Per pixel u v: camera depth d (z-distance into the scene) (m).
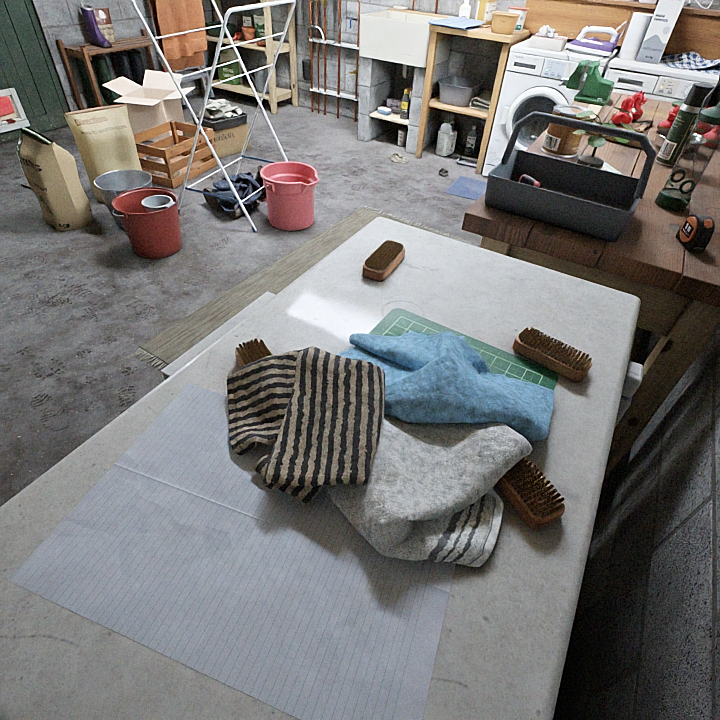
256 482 0.558
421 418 0.598
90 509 0.521
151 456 0.576
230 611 0.452
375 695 0.409
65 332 1.992
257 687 0.409
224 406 0.642
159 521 0.515
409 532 0.500
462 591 0.479
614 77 2.816
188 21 2.481
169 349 1.945
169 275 2.352
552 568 0.502
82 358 1.884
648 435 1.294
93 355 1.900
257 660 0.424
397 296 0.861
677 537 0.852
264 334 0.759
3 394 1.722
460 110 3.443
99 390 1.764
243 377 0.640
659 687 0.700
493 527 0.523
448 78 3.638
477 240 2.817
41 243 2.503
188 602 0.456
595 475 0.595
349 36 4.053
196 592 0.463
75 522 0.509
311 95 4.458
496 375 0.697
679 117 1.314
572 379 0.716
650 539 0.974
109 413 1.686
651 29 2.731
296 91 4.576
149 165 3.055
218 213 2.877
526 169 1.204
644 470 1.200
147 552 0.489
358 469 0.518
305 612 0.456
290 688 0.410
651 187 1.254
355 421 0.555
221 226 2.758
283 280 2.363
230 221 2.810
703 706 0.583
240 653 0.427
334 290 0.863
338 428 0.554
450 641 0.445
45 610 0.444
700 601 0.689
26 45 3.386
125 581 0.467
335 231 2.777
